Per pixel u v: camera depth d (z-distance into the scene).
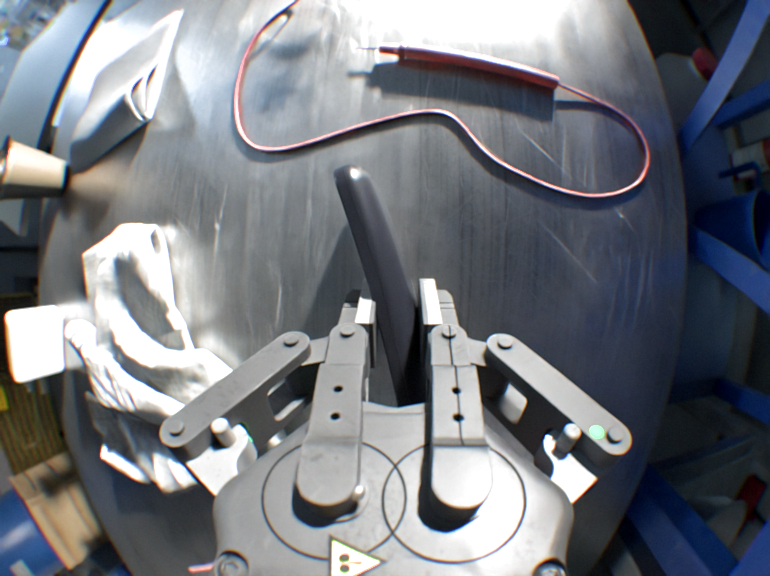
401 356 0.127
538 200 0.160
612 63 0.142
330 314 0.183
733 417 0.274
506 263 0.166
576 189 0.156
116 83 0.202
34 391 0.737
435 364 0.088
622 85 0.142
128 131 0.194
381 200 0.143
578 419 0.070
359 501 0.057
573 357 0.162
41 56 0.374
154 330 0.192
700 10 0.523
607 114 0.147
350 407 0.074
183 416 0.073
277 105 0.181
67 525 0.502
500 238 0.165
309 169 0.180
